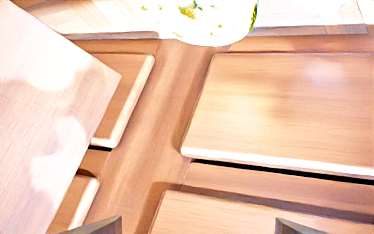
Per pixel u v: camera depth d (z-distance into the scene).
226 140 0.494
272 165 0.464
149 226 0.491
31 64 0.449
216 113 0.522
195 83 0.592
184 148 0.511
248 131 0.490
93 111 0.477
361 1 0.497
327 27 0.547
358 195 0.425
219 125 0.510
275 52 0.571
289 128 0.473
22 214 0.409
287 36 0.579
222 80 0.549
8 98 0.427
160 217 0.468
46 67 0.457
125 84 0.612
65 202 0.529
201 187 0.495
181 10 0.549
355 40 0.534
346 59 0.498
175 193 0.480
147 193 0.517
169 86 0.607
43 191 0.425
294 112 0.482
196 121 0.526
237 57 0.562
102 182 0.552
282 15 0.554
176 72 0.618
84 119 0.468
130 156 0.560
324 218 0.405
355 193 0.427
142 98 0.613
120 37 0.707
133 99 0.597
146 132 0.574
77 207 0.518
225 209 0.446
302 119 0.473
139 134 0.576
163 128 0.567
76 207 0.518
